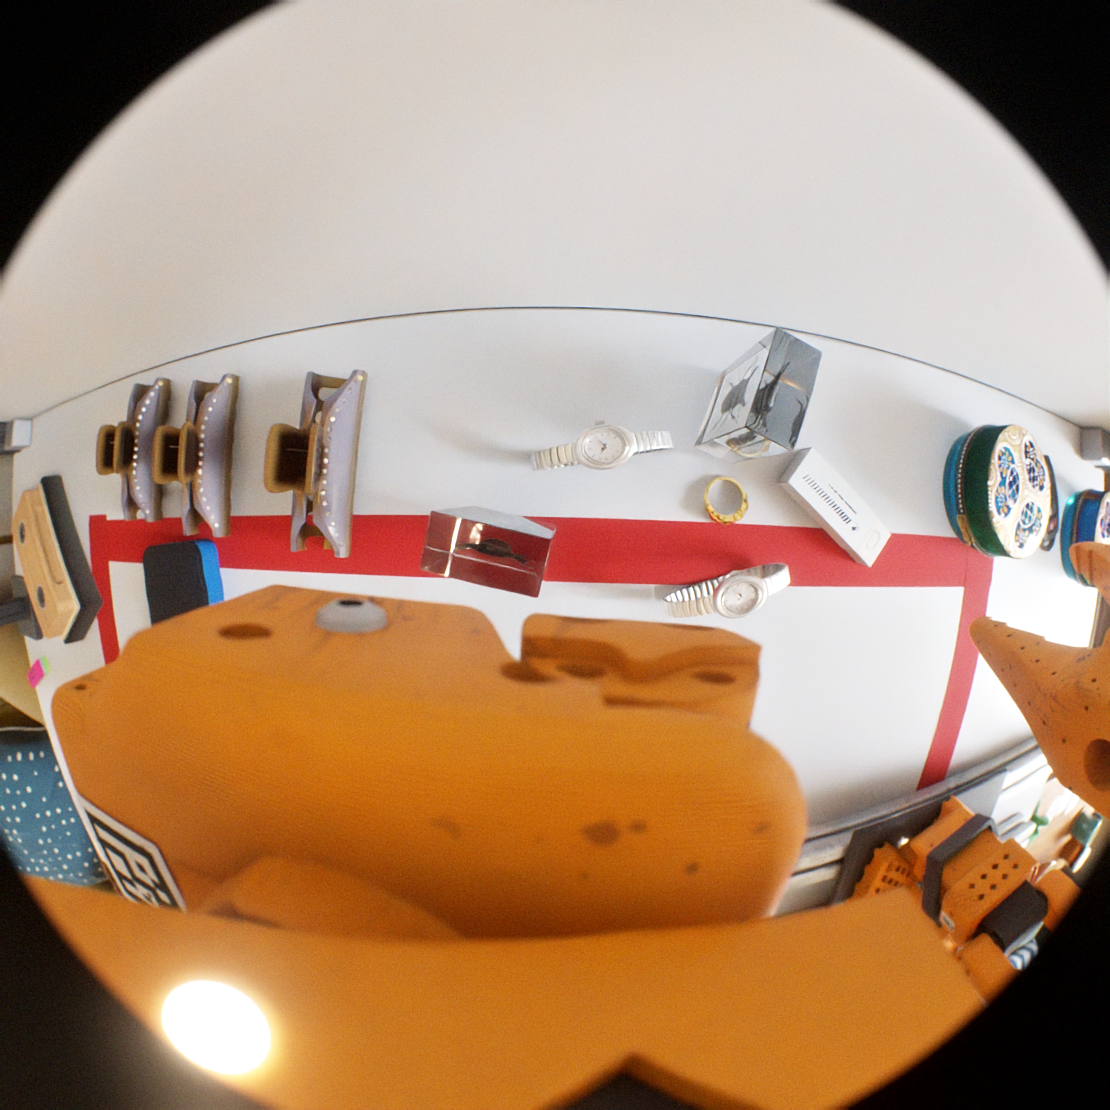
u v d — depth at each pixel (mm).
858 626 228
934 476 215
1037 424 204
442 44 50
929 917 140
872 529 207
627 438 189
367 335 219
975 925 103
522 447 223
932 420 211
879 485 218
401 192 109
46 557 204
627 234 139
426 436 224
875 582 224
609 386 218
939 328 156
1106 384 113
